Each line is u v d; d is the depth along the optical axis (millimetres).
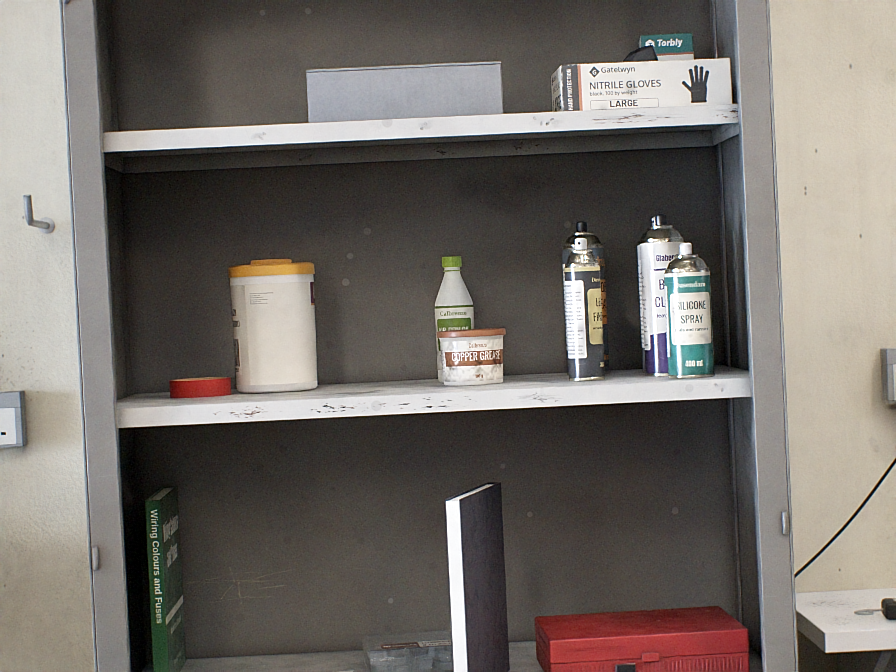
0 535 2954
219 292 2930
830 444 2984
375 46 2927
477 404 2527
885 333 2982
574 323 2649
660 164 2943
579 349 2646
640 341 2948
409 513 2945
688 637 2614
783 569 2513
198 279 2929
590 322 2644
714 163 2945
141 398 2766
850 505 2987
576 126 2522
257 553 2941
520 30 2932
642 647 2611
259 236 2930
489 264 2939
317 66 2926
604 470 2951
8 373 2949
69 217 2945
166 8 2918
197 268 2928
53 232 2945
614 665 2609
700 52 2940
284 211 2930
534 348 2944
